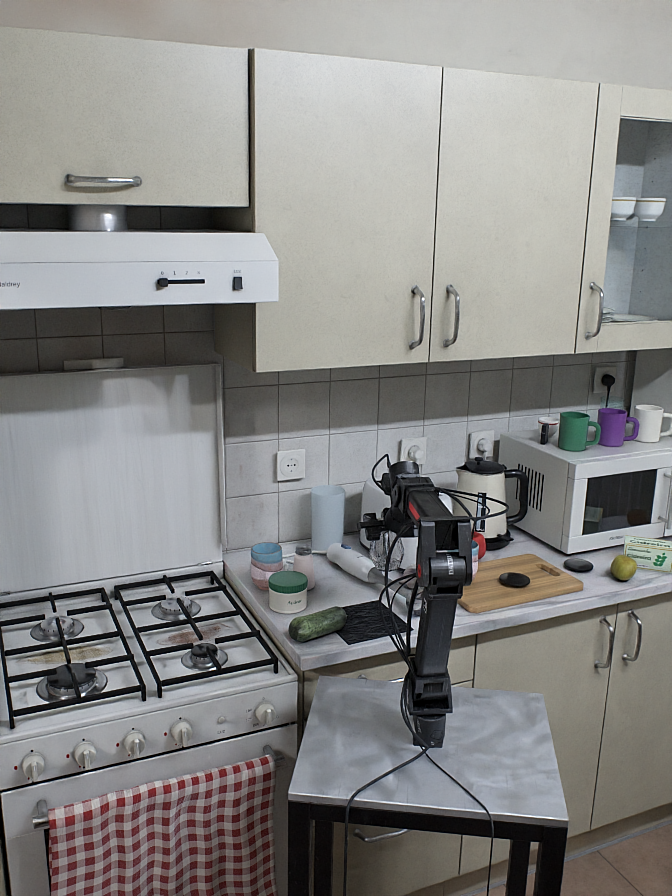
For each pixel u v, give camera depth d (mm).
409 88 1823
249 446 2244
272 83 1701
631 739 2305
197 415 2112
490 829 1389
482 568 2171
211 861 1706
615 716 2253
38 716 1615
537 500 2373
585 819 2311
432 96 1849
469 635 1969
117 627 1893
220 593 2153
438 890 2239
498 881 2328
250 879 1744
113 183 1645
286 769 1809
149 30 1887
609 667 2194
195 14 1918
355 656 1800
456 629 1896
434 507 1491
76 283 1502
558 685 2133
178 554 2166
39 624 1966
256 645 1898
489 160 1946
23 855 1606
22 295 1471
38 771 1554
